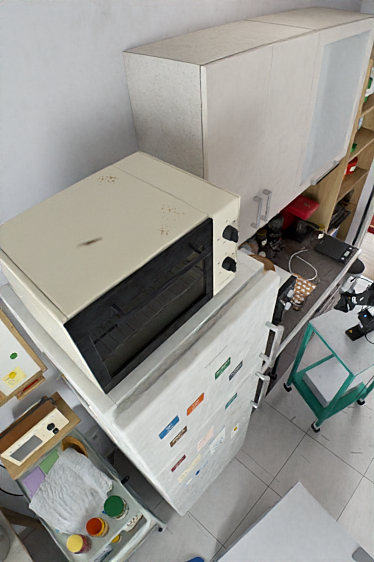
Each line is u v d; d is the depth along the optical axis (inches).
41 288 22.87
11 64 29.14
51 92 33.45
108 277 23.24
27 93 31.69
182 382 30.69
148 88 37.50
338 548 45.33
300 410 93.24
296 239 87.72
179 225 26.72
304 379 89.52
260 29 42.21
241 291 36.97
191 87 33.19
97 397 28.98
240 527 74.74
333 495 77.92
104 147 41.88
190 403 35.51
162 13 37.84
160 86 36.04
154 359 31.26
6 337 44.17
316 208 83.36
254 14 48.92
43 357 51.96
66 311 21.40
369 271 127.14
